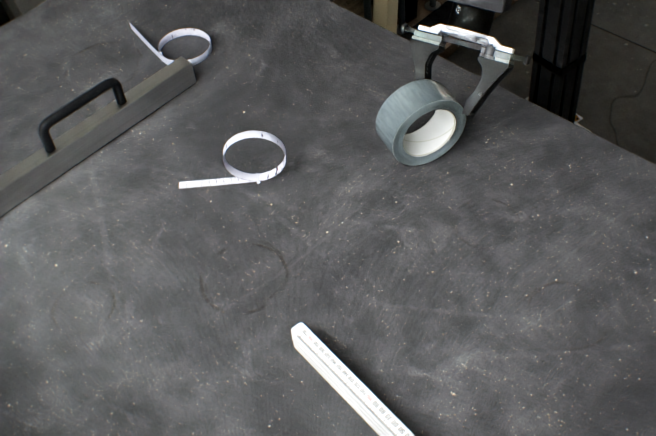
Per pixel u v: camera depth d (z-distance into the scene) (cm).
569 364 99.4
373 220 115.2
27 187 119.5
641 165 119.4
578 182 117.9
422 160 120.8
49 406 99.1
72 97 134.7
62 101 134.2
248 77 135.8
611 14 282.0
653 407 95.4
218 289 108.9
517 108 128.2
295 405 97.7
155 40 143.3
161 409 98.1
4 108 133.8
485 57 114.5
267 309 106.5
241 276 110.1
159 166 123.8
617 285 106.4
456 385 98.3
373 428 95.1
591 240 111.2
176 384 100.2
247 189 120.0
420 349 101.7
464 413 96.0
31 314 107.7
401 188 118.7
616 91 257.5
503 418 95.4
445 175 119.9
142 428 96.7
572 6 137.5
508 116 127.1
